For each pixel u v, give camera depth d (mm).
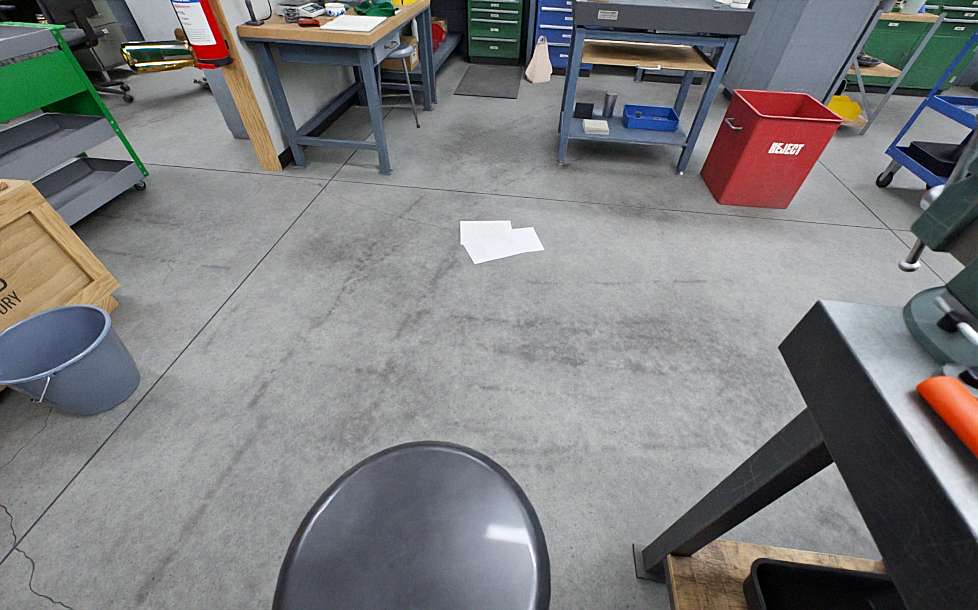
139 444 1245
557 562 1056
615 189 2499
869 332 445
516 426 1330
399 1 2670
